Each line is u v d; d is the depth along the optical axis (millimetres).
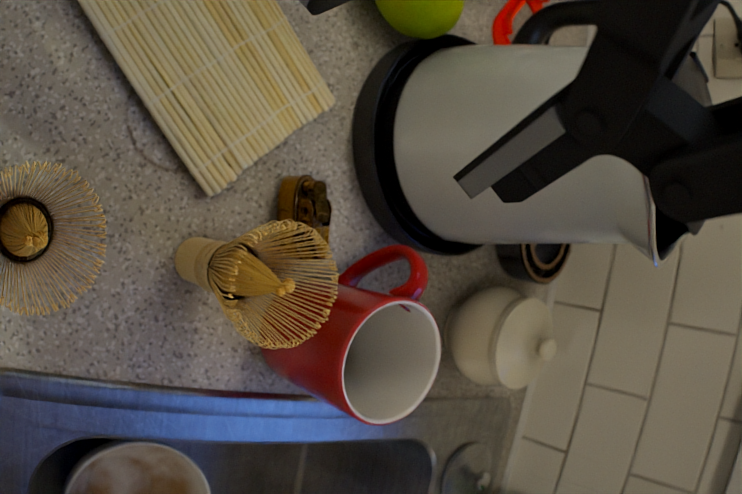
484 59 384
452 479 538
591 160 316
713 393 459
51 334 312
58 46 294
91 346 328
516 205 367
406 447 551
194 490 525
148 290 350
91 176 319
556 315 608
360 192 444
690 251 504
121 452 507
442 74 397
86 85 309
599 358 559
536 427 597
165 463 526
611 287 564
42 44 287
